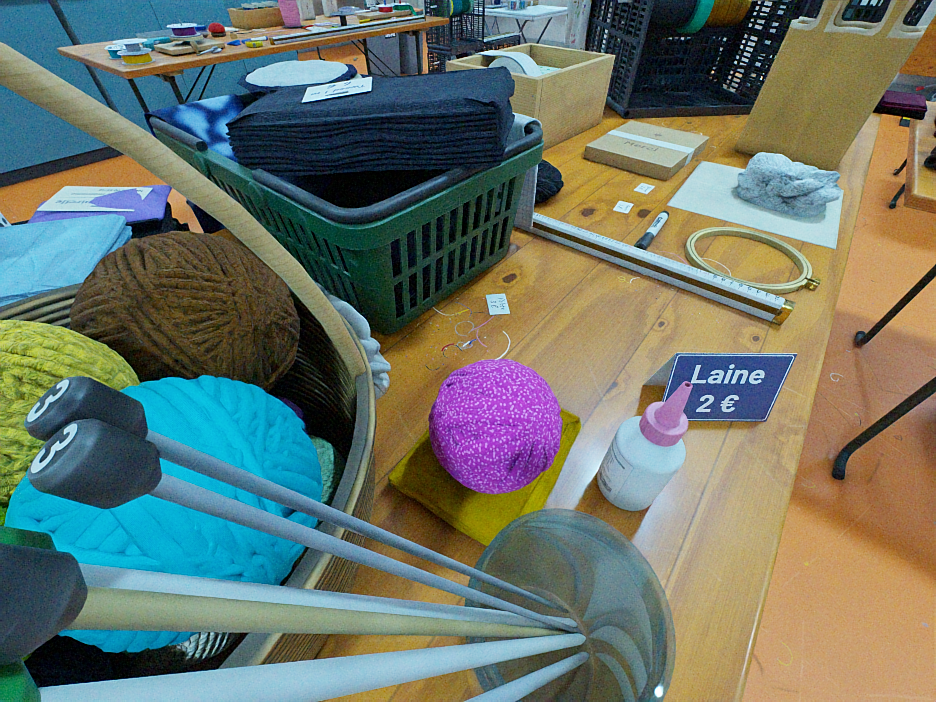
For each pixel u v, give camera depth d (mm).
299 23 2111
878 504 1100
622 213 672
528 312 492
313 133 386
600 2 1140
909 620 912
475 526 297
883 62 669
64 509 110
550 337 461
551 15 3152
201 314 195
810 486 1136
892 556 1007
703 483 337
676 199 707
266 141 398
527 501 311
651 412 268
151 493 51
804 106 759
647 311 494
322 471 211
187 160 478
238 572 124
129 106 2778
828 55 704
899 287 1791
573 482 338
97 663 156
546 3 5447
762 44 1019
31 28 2307
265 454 134
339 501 172
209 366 199
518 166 446
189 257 203
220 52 1639
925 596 945
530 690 137
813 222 650
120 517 109
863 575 977
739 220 654
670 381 358
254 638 138
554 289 525
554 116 838
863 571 983
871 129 974
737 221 652
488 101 346
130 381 174
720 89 1156
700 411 374
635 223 648
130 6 2571
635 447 278
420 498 314
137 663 210
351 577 221
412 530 310
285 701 61
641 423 274
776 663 857
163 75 1593
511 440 256
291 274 167
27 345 146
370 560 84
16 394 140
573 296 514
